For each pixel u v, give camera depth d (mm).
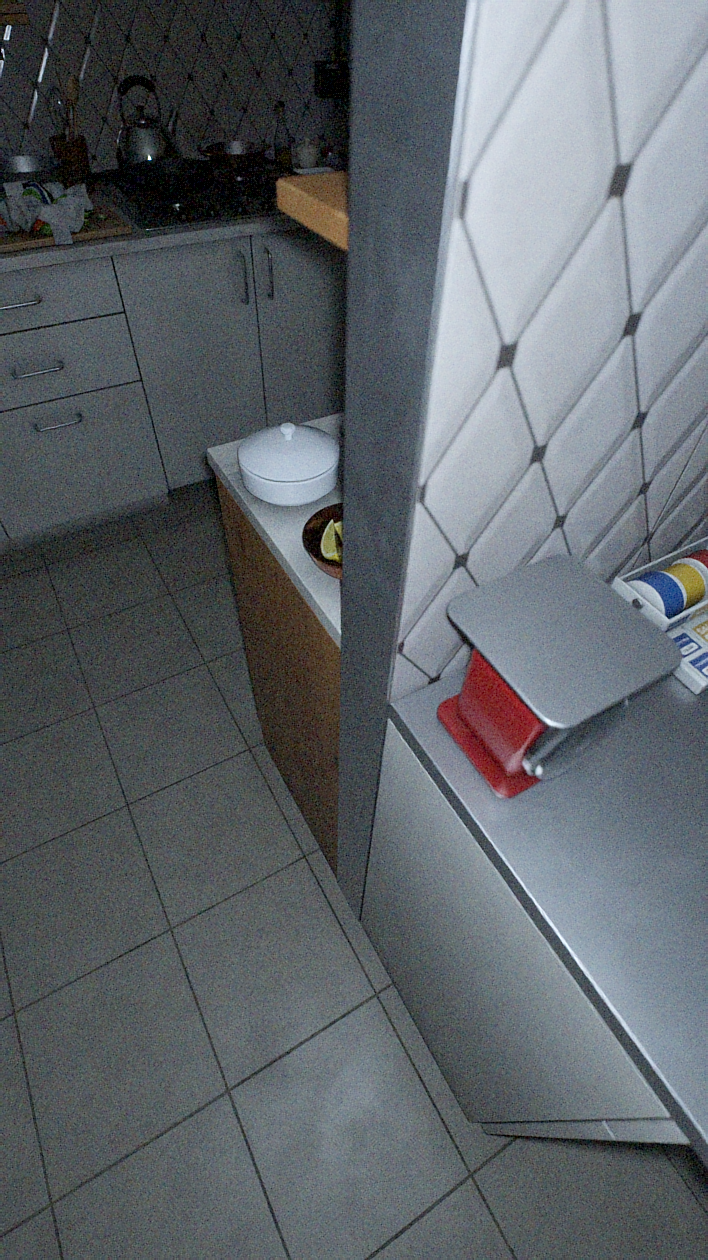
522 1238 980
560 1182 1029
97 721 1616
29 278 1487
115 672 1725
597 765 589
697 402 536
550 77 273
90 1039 1147
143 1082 1106
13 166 1696
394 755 680
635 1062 448
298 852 1400
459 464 429
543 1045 604
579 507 558
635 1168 1043
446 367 362
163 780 1509
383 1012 1193
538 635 487
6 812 1441
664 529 691
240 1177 1022
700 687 638
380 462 449
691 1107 413
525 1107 737
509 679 456
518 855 528
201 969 1234
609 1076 496
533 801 562
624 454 534
